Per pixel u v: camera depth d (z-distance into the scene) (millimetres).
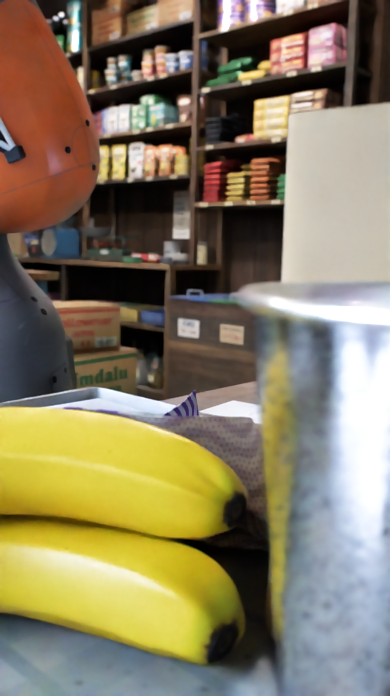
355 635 109
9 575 219
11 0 610
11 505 223
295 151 198
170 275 3603
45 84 616
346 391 101
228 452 242
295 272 201
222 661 213
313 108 3131
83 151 651
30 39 615
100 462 213
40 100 612
